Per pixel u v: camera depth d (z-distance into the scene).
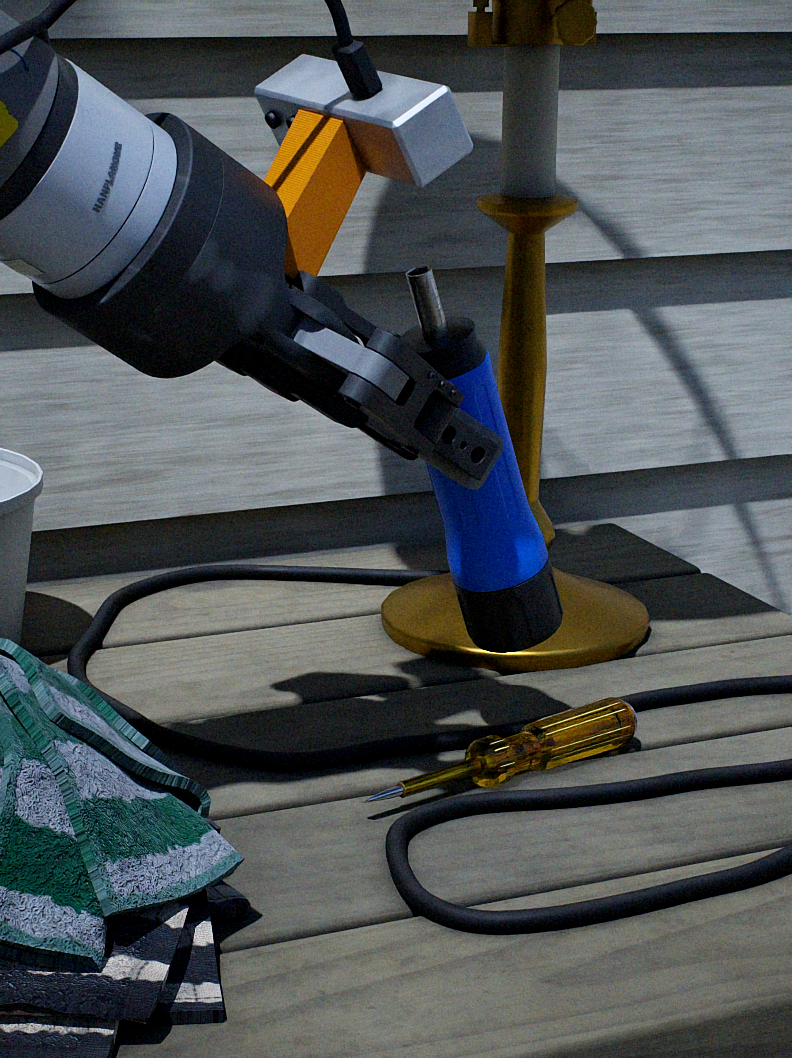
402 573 1.018
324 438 1.066
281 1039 0.607
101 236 0.643
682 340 1.142
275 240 0.675
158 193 0.650
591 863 0.724
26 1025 0.600
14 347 0.994
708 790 0.786
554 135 0.899
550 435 1.118
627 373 1.131
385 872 0.715
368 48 1.030
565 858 0.727
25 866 0.607
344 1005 0.627
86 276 0.653
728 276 1.147
